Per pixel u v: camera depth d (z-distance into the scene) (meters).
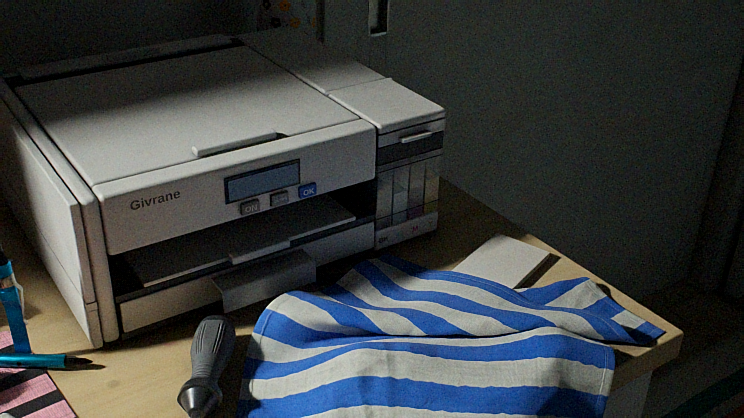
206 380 0.655
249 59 0.952
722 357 2.140
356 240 0.848
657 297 2.376
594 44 1.690
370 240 0.859
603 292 0.821
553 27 1.600
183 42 0.982
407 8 1.381
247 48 0.984
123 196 0.678
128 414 0.667
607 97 1.852
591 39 1.678
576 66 1.688
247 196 0.747
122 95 0.850
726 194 2.251
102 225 0.684
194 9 1.146
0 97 0.846
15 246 0.875
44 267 0.843
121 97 0.845
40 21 1.037
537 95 1.658
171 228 0.717
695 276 2.411
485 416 0.669
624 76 1.854
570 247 2.023
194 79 0.894
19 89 0.857
